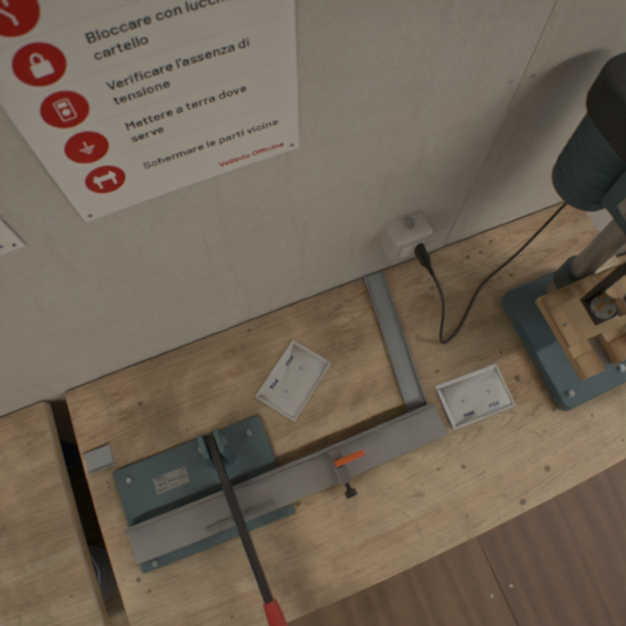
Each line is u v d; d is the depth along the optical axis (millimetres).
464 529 989
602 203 788
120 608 1506
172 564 966
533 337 1092
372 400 1080
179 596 945
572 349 890
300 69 560
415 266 1188
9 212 571
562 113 865
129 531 946
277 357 1112
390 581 1760
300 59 547
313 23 509
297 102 601
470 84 699
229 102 560
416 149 798
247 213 776
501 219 1207
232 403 1077
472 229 1192
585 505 1844
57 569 958
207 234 784
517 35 638
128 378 1095
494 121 809
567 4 614
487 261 1193
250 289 1015
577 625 1696
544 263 1192
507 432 1055
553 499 1853
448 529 989
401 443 1019
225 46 490
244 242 848
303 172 739
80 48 427
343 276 1142
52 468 1027
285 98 588
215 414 1069
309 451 1043
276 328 1135
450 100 716
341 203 859
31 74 428
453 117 757
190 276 877
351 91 624
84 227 652
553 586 1746
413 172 858
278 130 633
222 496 983
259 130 620
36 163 526
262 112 594
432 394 1084
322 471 1000
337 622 1713
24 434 1051
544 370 1070
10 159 505
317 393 1085
